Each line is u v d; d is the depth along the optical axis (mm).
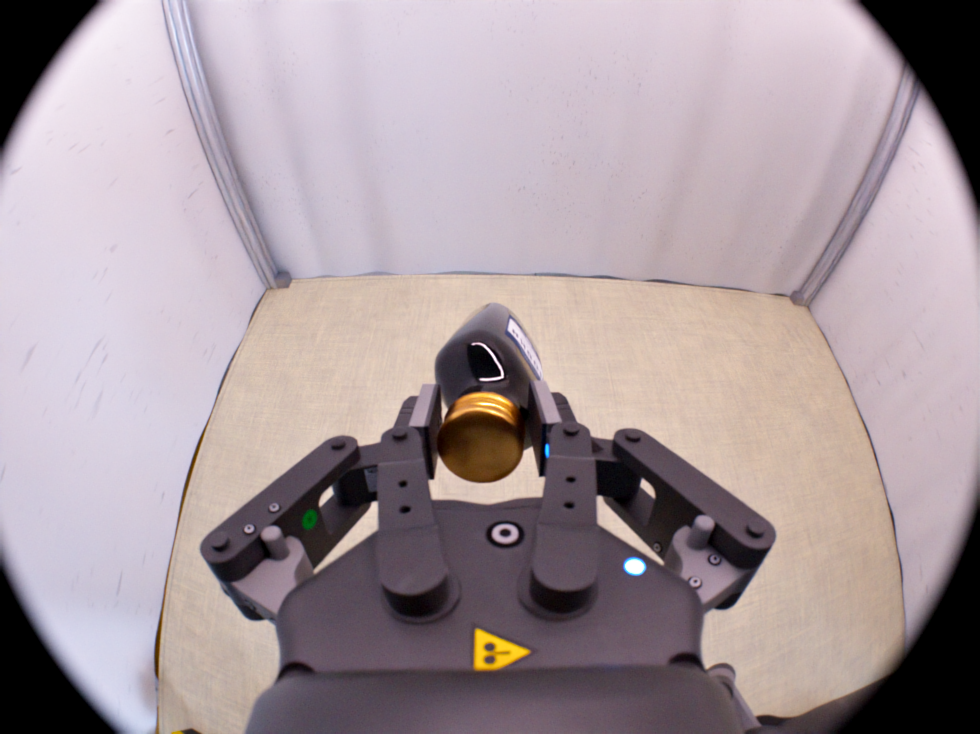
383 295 745
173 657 312
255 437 555
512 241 712
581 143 545
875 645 251
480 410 127
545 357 649
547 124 519
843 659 264
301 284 775
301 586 60
